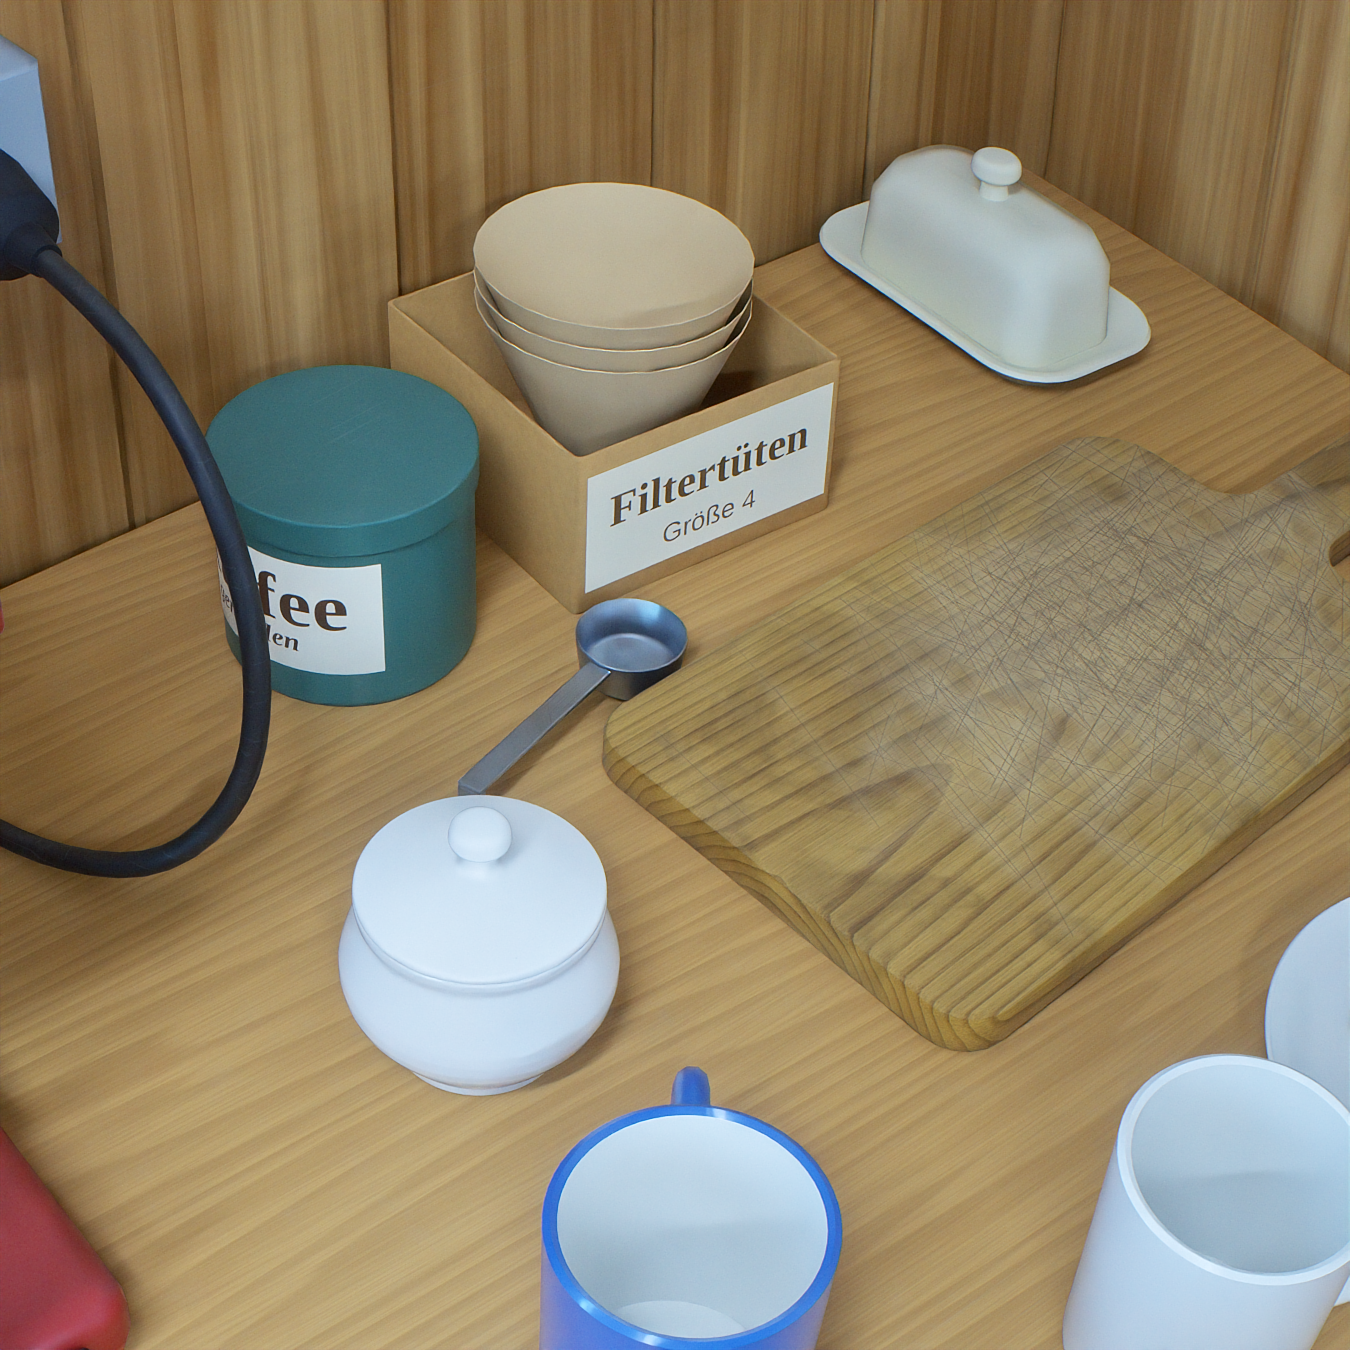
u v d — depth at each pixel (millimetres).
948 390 1019
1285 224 1026
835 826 831
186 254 952
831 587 912
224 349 994
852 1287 730
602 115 1014
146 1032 826
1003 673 873
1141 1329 647
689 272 946
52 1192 786
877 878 813
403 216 1001
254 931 850
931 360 1034
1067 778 835
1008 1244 733
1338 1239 646
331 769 898
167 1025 827
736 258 920
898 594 906
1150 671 867
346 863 867
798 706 871
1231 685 858
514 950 739
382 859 768
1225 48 1003
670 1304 727
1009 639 885
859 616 900
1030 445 989
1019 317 999
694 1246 707
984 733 853
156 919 858
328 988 830
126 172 911
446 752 898
